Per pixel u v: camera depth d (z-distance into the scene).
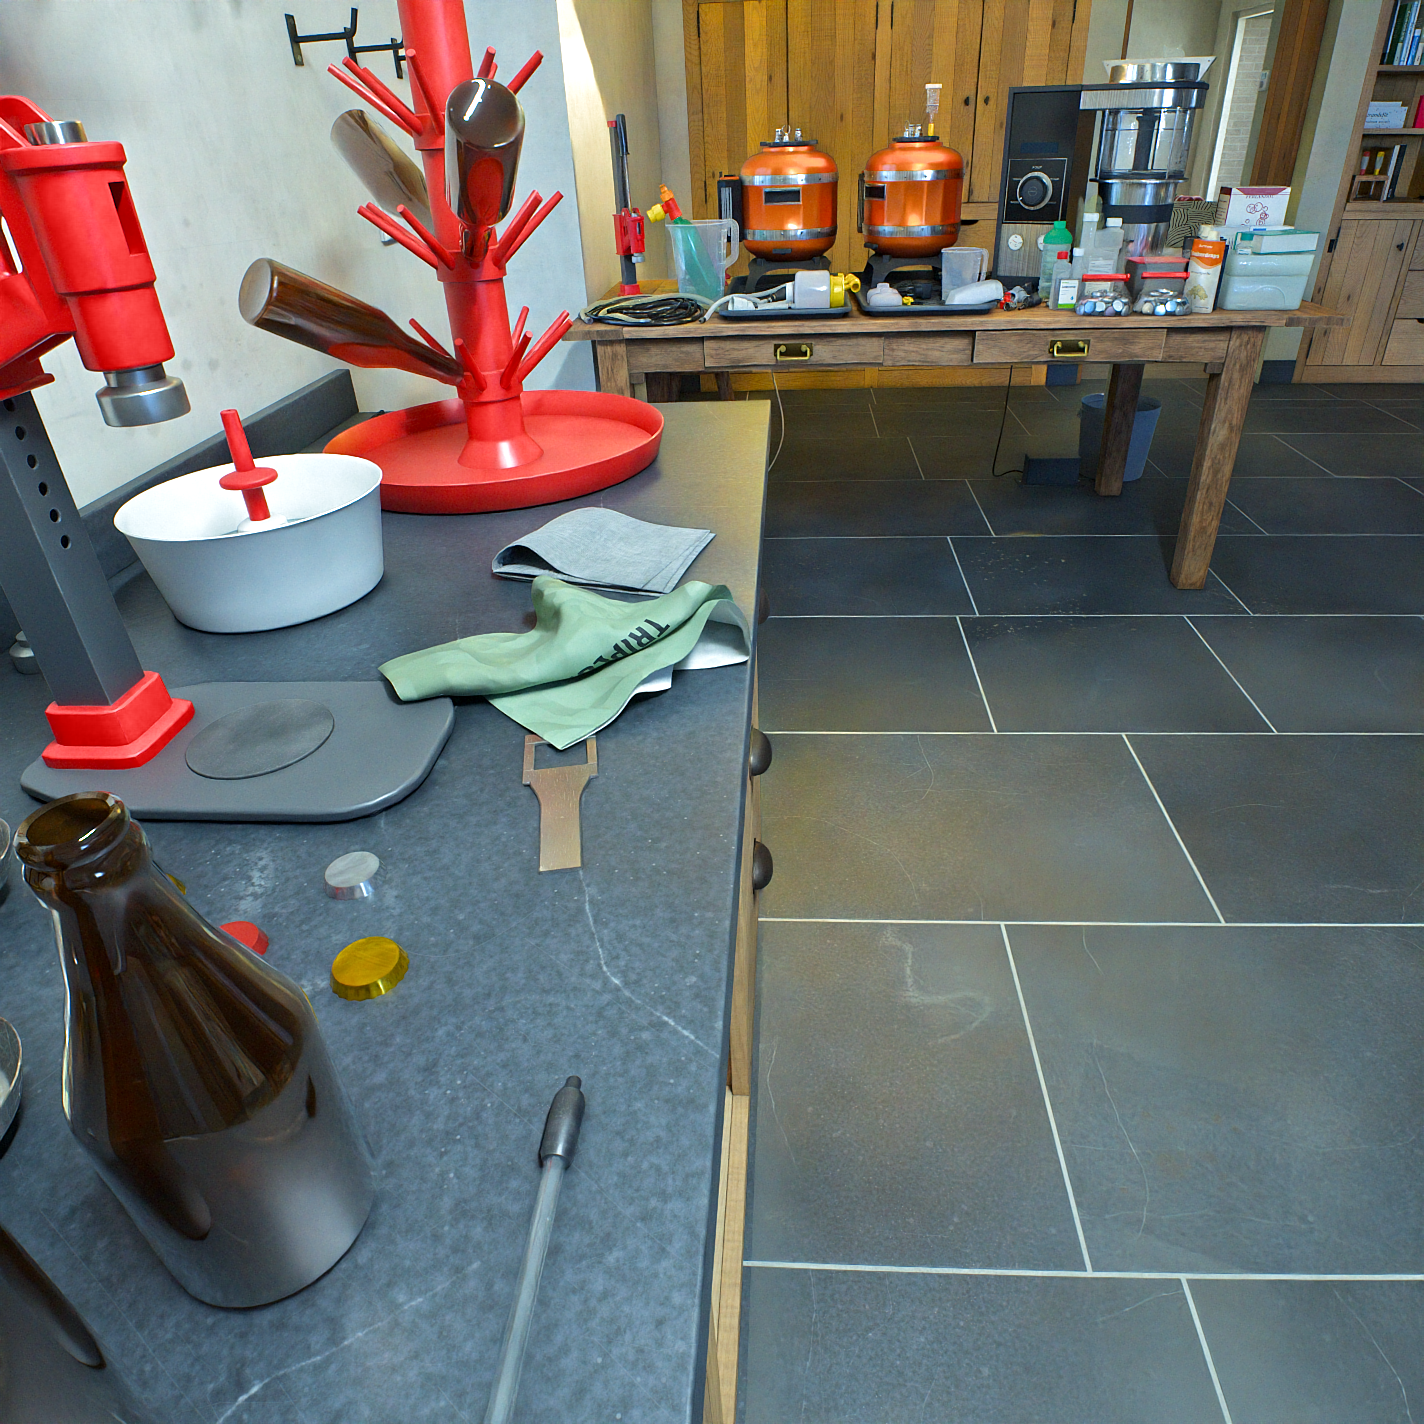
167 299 0.913
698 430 1.135
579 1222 0.311
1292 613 2.558
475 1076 0.362
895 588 2.789
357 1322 0.285
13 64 0.712
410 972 0.409
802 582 2.851
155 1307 0.289
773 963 1.556
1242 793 1.889
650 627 0.607
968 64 4.134
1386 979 1.464
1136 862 1.728
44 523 0.480
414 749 0.541
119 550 0.823
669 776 0.527
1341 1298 1.063
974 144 4.303
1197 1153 1.232
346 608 0.737
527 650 0.629
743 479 0.968
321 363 1.226
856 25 4.084
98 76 0.806
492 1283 0.294
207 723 0.575
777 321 2.398
